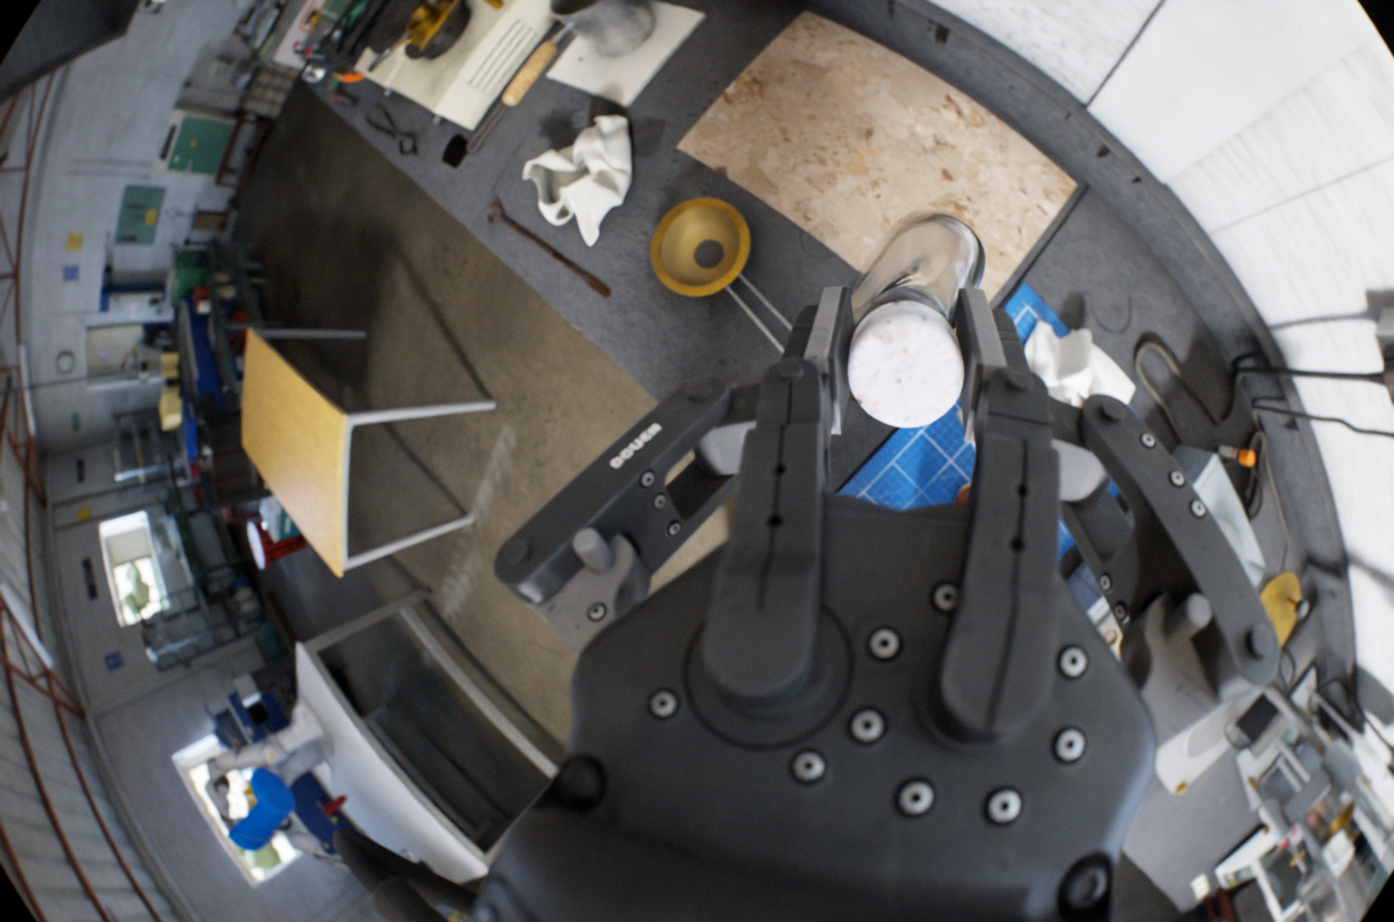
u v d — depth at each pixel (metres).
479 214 0.645
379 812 1.500
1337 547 0.176
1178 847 0.353
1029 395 0.068
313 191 2.177
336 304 2.135
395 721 2.704
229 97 2.010
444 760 2.538
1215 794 0.325
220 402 1.841
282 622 3.263
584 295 0.602
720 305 0.543
